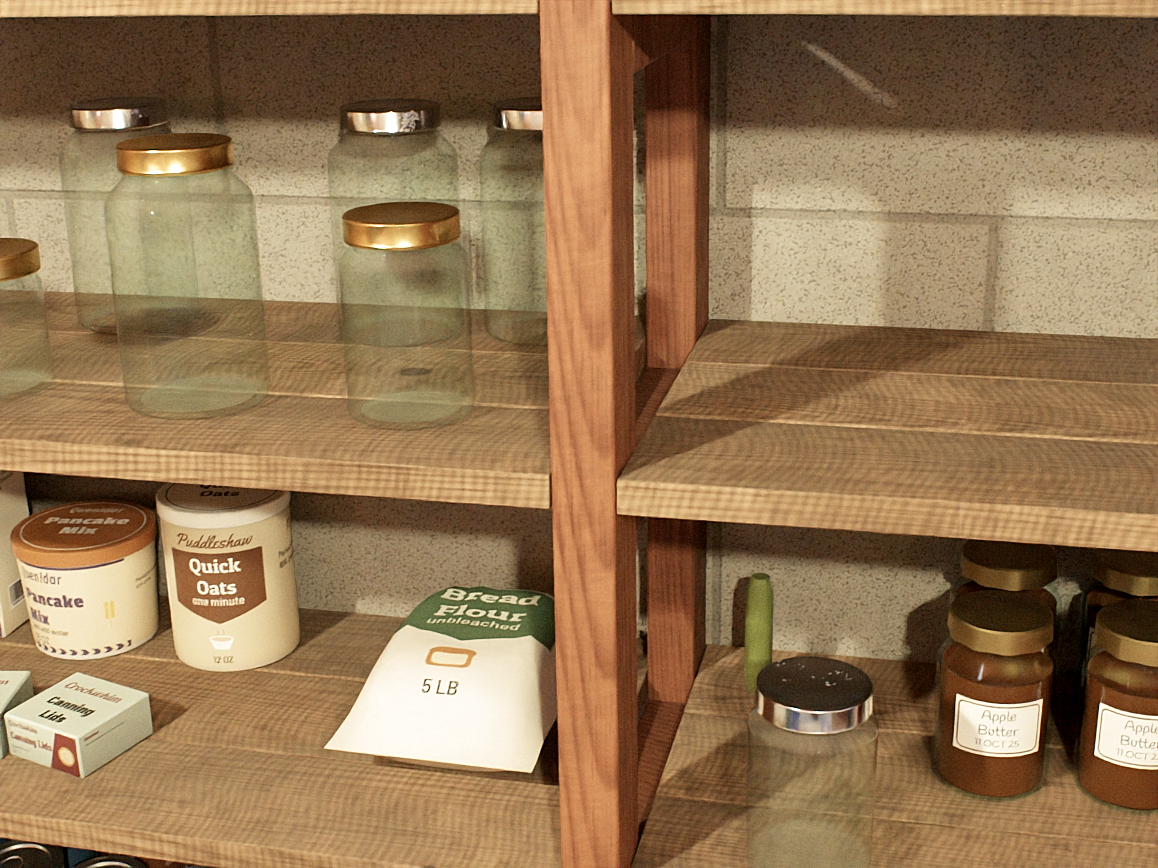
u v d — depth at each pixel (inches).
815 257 47.43
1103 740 41.86
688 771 44.72
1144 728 41.11
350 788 44.19
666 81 44.07
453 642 45.23
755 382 42.38
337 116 49.42
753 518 35.28
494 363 44.48
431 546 53.58
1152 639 40.81
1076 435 37.95
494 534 52.89
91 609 51.12
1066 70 44.09
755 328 47.41
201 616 50.26
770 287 48.04
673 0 32.12
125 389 42.84
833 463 36.46
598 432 35.46
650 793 45.27
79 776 44.80
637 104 47.16
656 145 44.72
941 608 50.12
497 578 53.40
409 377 43.38
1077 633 49.36
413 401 41.56
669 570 48.89
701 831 41.88
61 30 50.59
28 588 51.45
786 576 50.98
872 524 34.69
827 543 50.29
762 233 47.56
